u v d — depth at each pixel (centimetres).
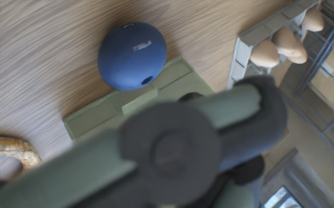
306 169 83.5
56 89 20.0
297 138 86.7
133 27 17.3
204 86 25.7
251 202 5.1
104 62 17.4
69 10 15.5
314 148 84.3
